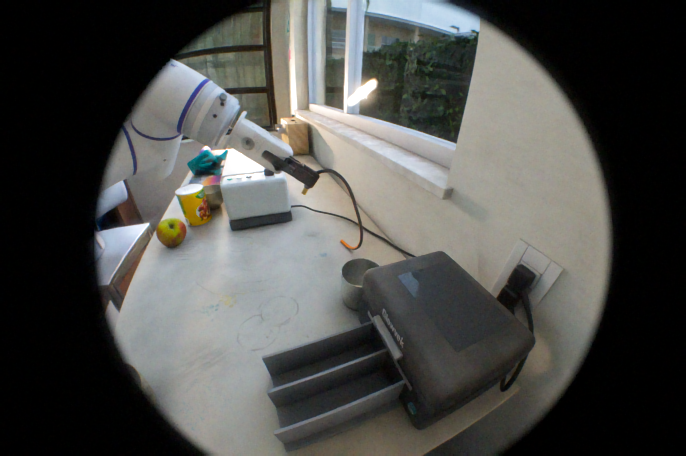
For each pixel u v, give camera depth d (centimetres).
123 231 81.9
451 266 32.7
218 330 36.4
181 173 176.9
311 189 86.7
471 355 21.7
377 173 64.4
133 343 31.9
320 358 32.3
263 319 38.9
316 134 116.8
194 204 58.9
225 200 55.6
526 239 28.9
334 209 74.0
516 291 30.1
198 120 30.2
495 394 29.6
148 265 47.7
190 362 31.3
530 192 27.1
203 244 55.4
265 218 62.5
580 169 20.8
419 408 23.2
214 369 30.9
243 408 27.1
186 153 170.4
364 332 32.7
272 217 63.1
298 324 38.5
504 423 35.5
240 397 28.2
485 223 34.8
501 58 25.5
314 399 28.2
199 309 39.4
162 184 174.8
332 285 46.4
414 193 50.4
